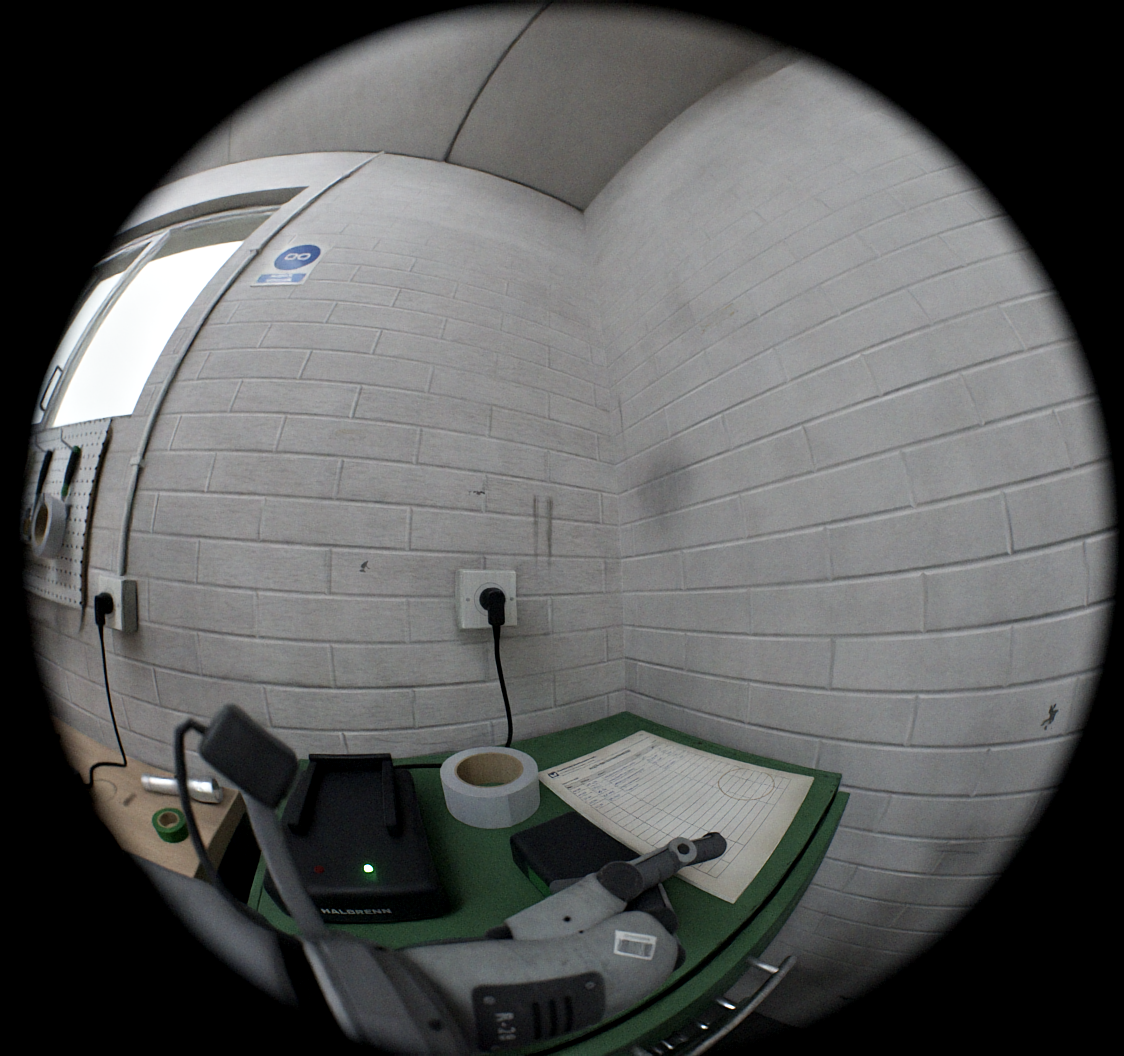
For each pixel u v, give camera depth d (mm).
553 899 61
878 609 243
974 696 101
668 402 569
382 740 370
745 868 129
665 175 479
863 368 243
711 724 434
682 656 511
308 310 359
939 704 142
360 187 378
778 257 306
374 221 424
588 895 63
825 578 312
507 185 712
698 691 470
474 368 552
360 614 395
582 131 468
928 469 187
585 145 545
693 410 515
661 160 474
